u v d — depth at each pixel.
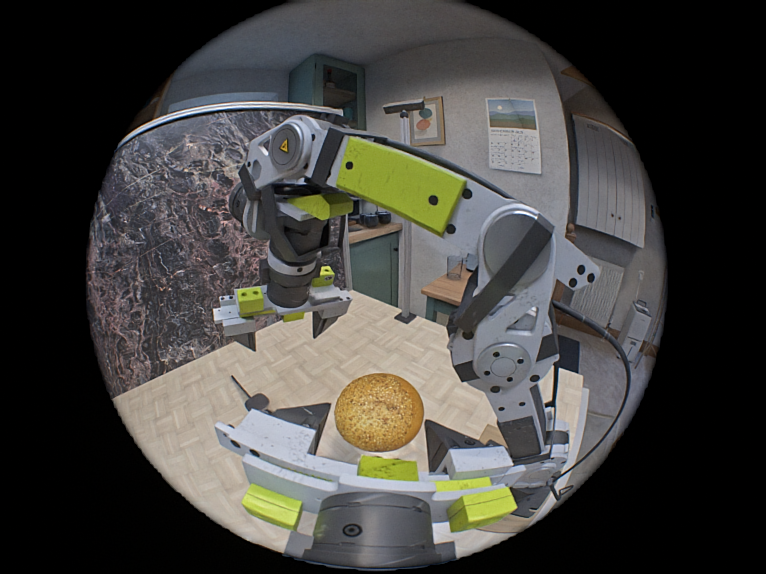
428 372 0.579
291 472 0.076
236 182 0.579
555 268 0.109
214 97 0.824
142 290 0.411
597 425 0.667
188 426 0.345
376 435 0.145
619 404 0.671
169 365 0.501
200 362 0.575
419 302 1.581
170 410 0.365
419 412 0.164
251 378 0.548
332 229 0.915
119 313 0.337
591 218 1.169
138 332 0.403
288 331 0.768
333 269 0.973
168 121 0.316
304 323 0.816
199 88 0.675
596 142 0.870
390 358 0.640
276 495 0.072
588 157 0.998
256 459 0.076
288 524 0.054
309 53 0.880
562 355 1.364
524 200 0.910
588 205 1.156
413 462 0.088
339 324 0.809
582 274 0.100
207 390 0.476
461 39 0.677
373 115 1.305
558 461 0.145
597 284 1.340
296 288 0.253
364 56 1.012
